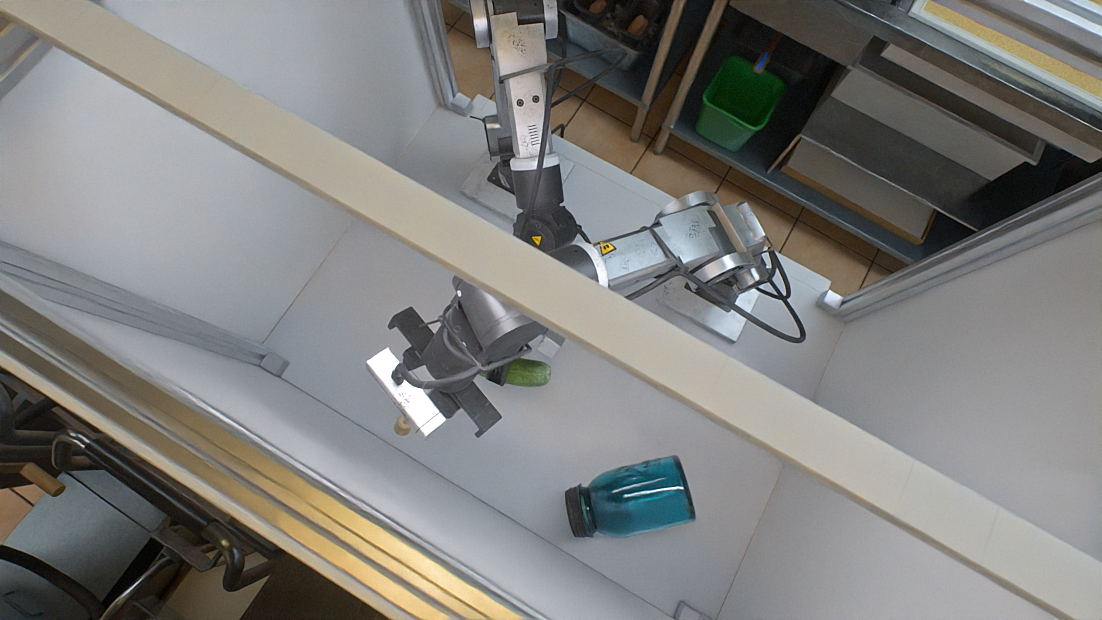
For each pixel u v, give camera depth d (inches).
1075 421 17.79
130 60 13.98
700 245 21.61
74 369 12.80
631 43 71.32
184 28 20.56
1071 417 18.00
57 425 55.66
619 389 36.78
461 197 39.93
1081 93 44.13
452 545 19.43
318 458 20.44
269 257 32.48
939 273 29.40
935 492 12.01
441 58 36.30
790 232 79.75
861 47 50.99
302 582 33.01
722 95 75.01
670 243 21.22
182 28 20.49
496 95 30.51
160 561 39.89
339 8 27.28
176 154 23.06
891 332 31.93
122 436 12.23
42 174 18.66
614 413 36.36
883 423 27.83
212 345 29.85
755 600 30.36
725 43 78.22
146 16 19.10
